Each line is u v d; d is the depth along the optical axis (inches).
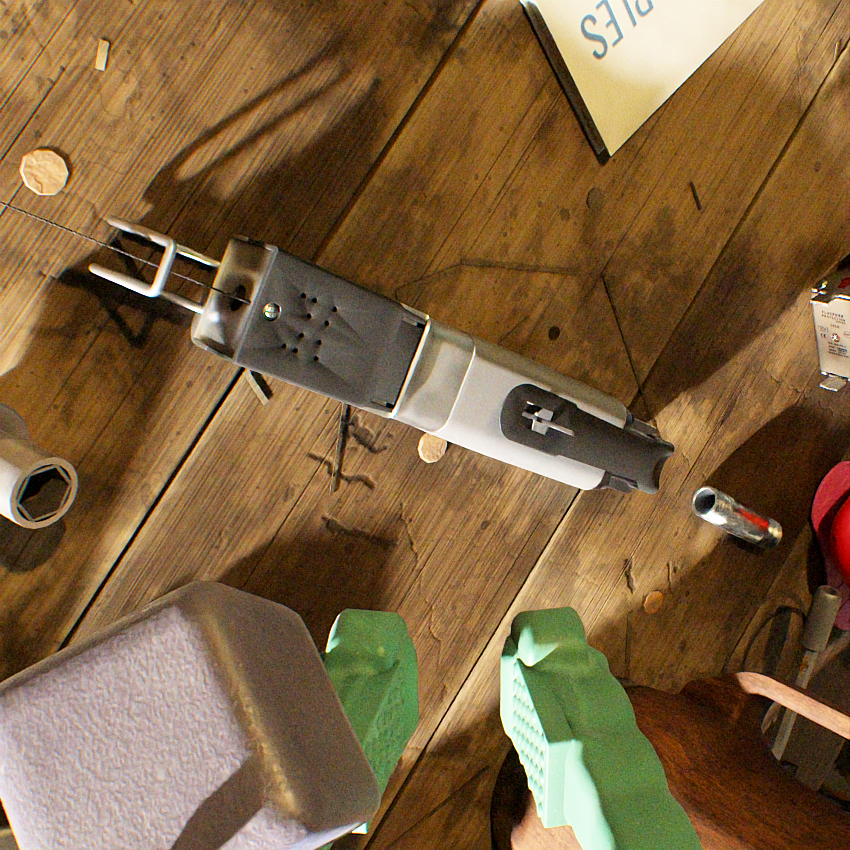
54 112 12.31
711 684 19.77
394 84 14.91
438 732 19.16
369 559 17.04
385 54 14.70
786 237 21.27
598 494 19.96
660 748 18.56
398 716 9.11
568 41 16.14
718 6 17.87
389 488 16.88
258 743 3.46
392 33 14.67
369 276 15.56
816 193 21.47
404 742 9.58
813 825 17.32
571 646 9.14
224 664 3.52
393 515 17.09
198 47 13.11
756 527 22.32
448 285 16.48
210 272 13.99
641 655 22.20
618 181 18.06
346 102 14.54
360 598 17.15
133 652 3.54
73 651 3.58
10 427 12.38
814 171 21.23
